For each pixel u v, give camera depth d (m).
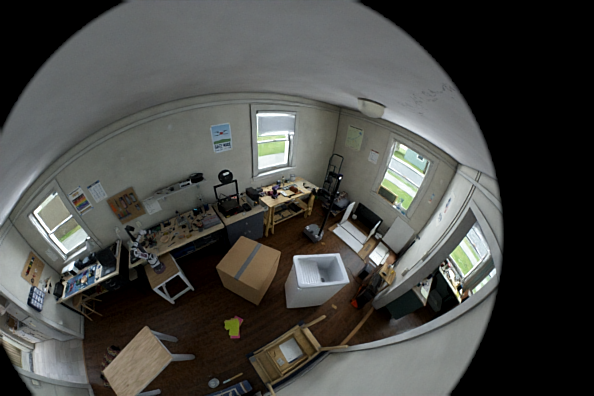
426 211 1.410
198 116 1.491
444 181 0.839
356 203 3.081
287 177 2.944
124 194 1.631
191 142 1.693
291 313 1.876
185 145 1.682
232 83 0.883
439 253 0.624
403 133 1.260
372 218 2.592
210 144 1.834
